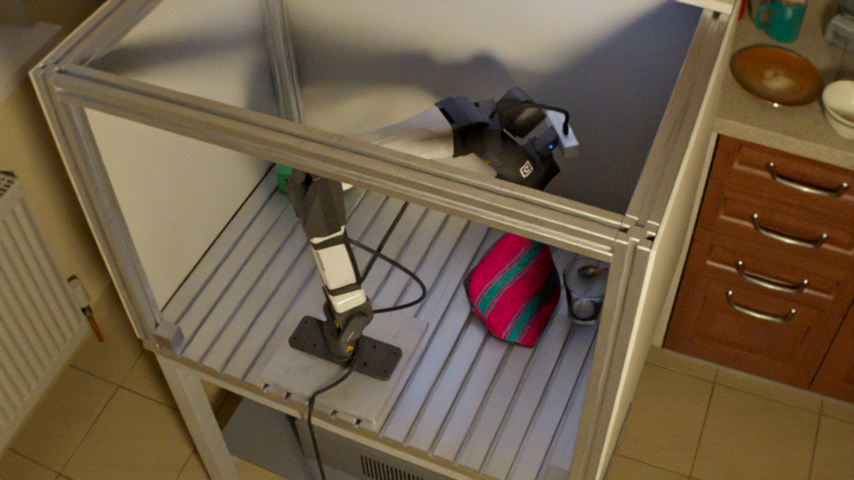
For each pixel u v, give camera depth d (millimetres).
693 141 1083
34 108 2153
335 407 1578
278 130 1134
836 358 2146
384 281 1785
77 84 1209
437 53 1704
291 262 1813
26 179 2198
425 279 1772
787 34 1894
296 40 1833
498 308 1679
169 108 1163
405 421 1567
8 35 2046
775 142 1738
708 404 2380
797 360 2209
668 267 1395
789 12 1851
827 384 2225
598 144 1694
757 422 2332
